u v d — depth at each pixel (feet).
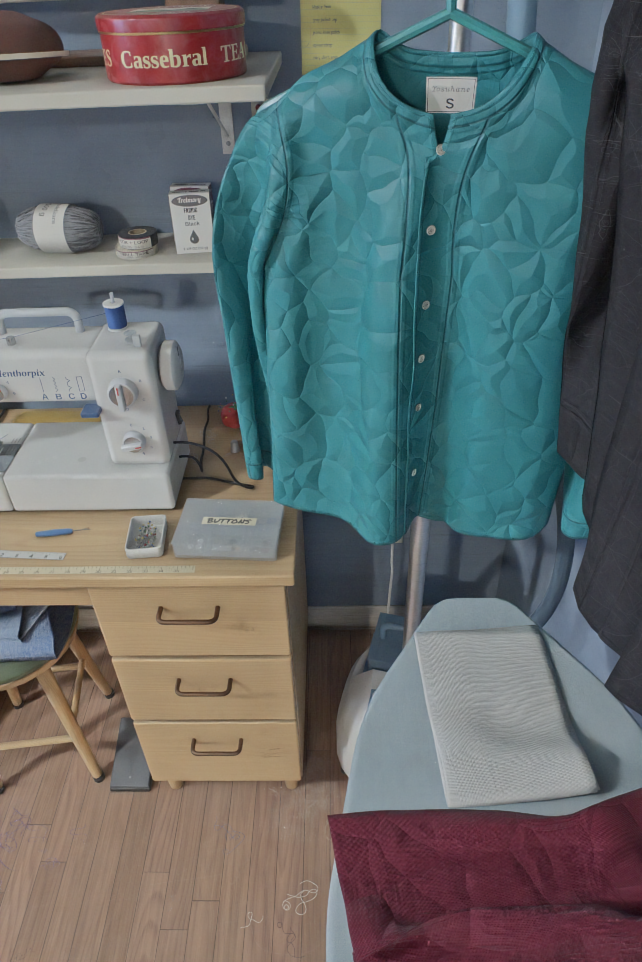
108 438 3.802
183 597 3.746
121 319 3.649
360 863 2.046
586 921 1.796
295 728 4.512
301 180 2.525
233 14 2.753
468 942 1.835
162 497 3.940
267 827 5.006
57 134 3.899
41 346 3.564
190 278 4.425
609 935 1.774
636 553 1.977
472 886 1.986
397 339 2.731
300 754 4.825
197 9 2.789
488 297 2.614
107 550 3.777
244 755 4.718
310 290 2.805
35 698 5.920
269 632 3.919
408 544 5.839
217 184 4.067
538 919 1.815
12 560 3.731
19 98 2.741
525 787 2.180
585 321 2.358
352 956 1.856
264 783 5.275
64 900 4.631
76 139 3.915
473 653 2.629
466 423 3.020
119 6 3.517
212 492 4.155
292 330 2.887
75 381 3.621
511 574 5.643
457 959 1.832
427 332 2.781
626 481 1.964
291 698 4.306
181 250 3.918
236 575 3.606
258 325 2.917
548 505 3.205
